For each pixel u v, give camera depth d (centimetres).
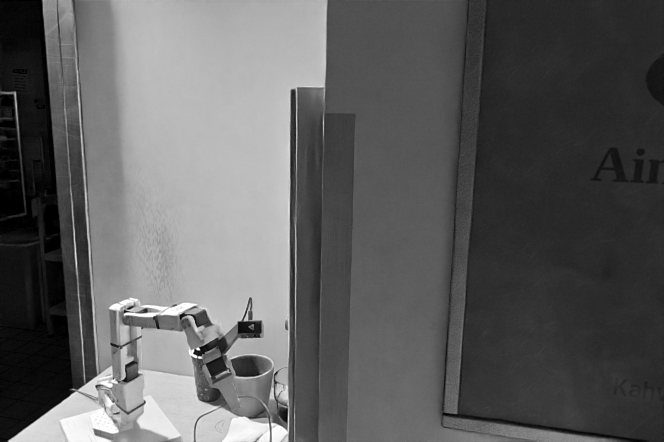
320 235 89.0
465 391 85.4
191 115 122.8
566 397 81.9
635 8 70.6
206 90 120.8
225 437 111.1
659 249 75.2
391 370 88.4
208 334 95.7
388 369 88.4
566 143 75.5
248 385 115.0
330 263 87.2
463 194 79.3
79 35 125.5
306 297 91.6
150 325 98.6
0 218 632.5
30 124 681.7
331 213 85.7
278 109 117.9
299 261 90.7
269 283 125.9
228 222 125.5
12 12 658.8
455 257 81.3
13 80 675.5
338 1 79.7
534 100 75.4
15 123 643.8
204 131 122.7
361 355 89.1
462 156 78.4
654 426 79.7
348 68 81.1
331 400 91.7
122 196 130.7
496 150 77.8
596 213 76.2
